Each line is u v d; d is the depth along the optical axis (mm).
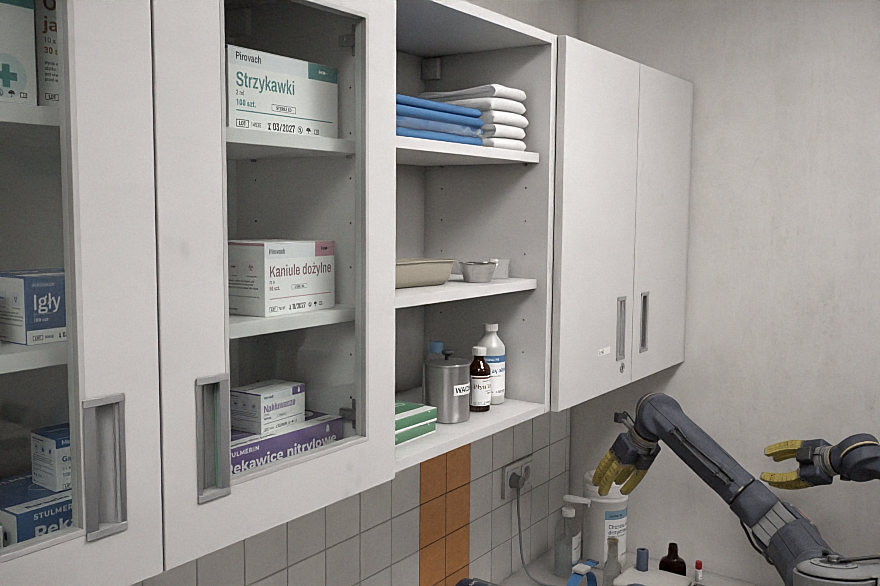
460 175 1721
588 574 1999
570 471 2454
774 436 2116
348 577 1666
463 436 1414
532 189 1628
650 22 2225
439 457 1900
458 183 1725
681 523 2271
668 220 2077
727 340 2167
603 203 1763
